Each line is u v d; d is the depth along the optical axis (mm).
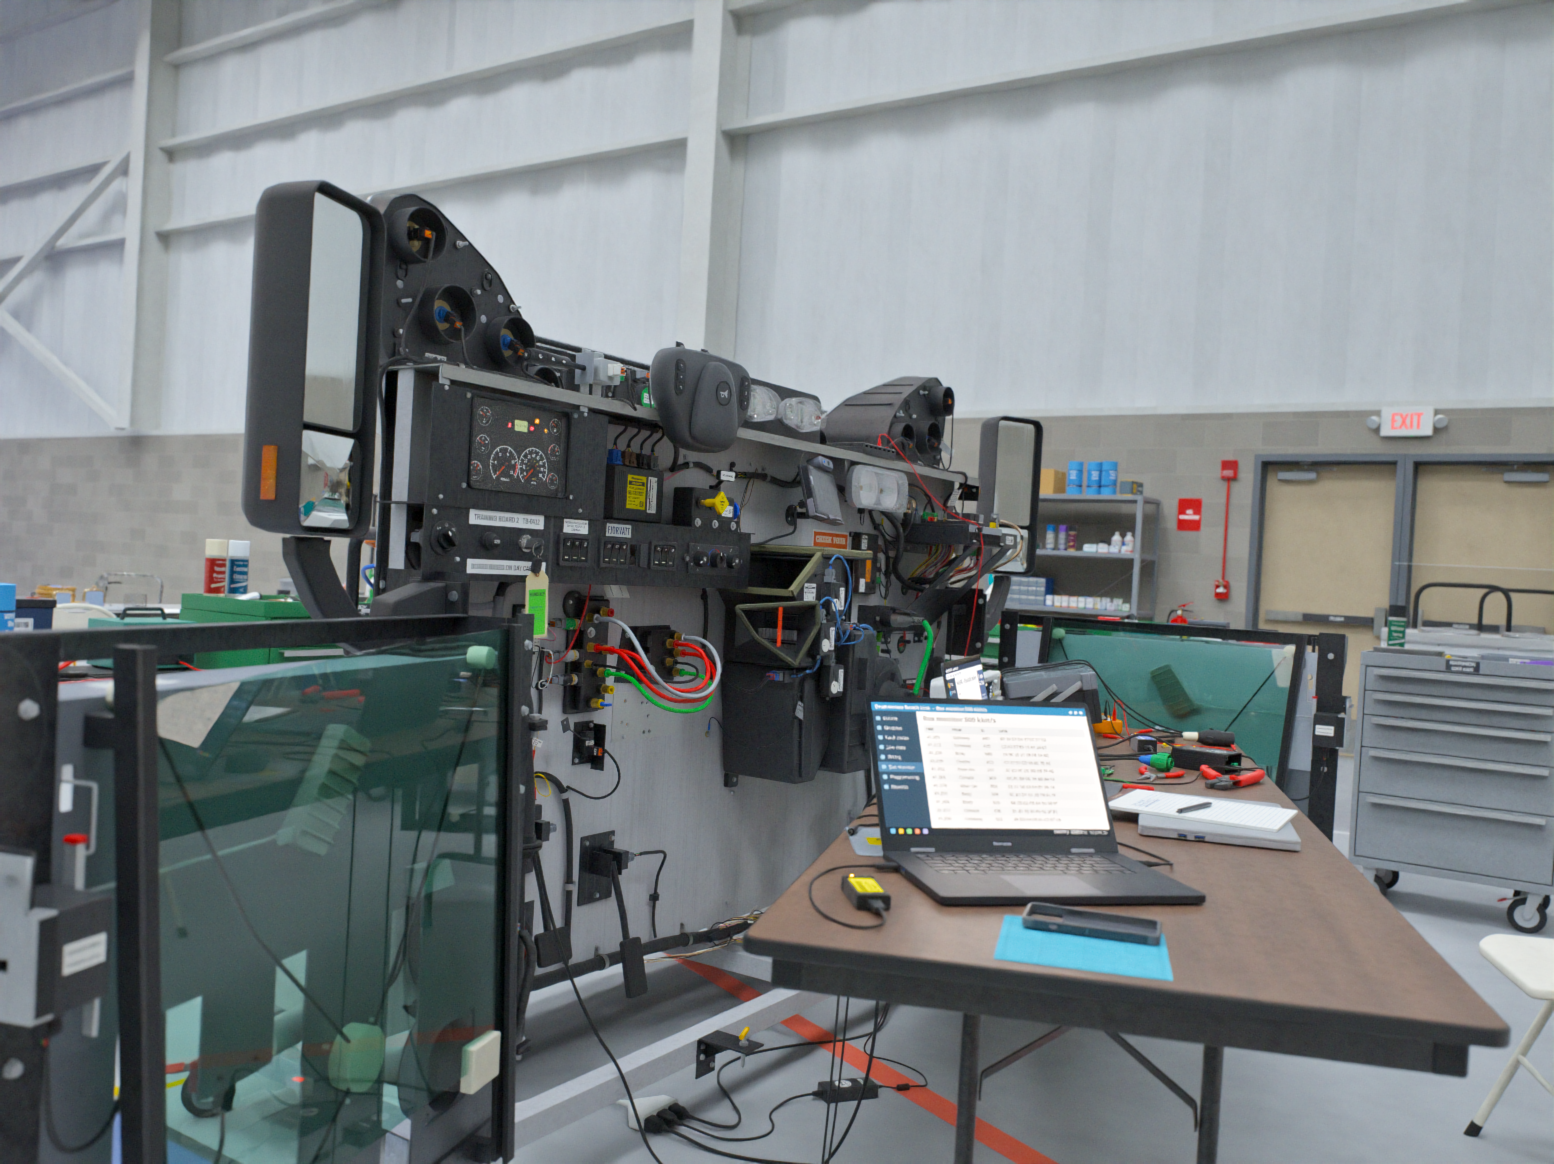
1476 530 8793
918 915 1495
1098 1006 1315
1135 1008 1306
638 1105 2585
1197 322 9827
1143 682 3821
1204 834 2020
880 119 11397
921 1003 1358
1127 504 9989
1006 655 4056
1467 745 4539
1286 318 9464
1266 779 2757
